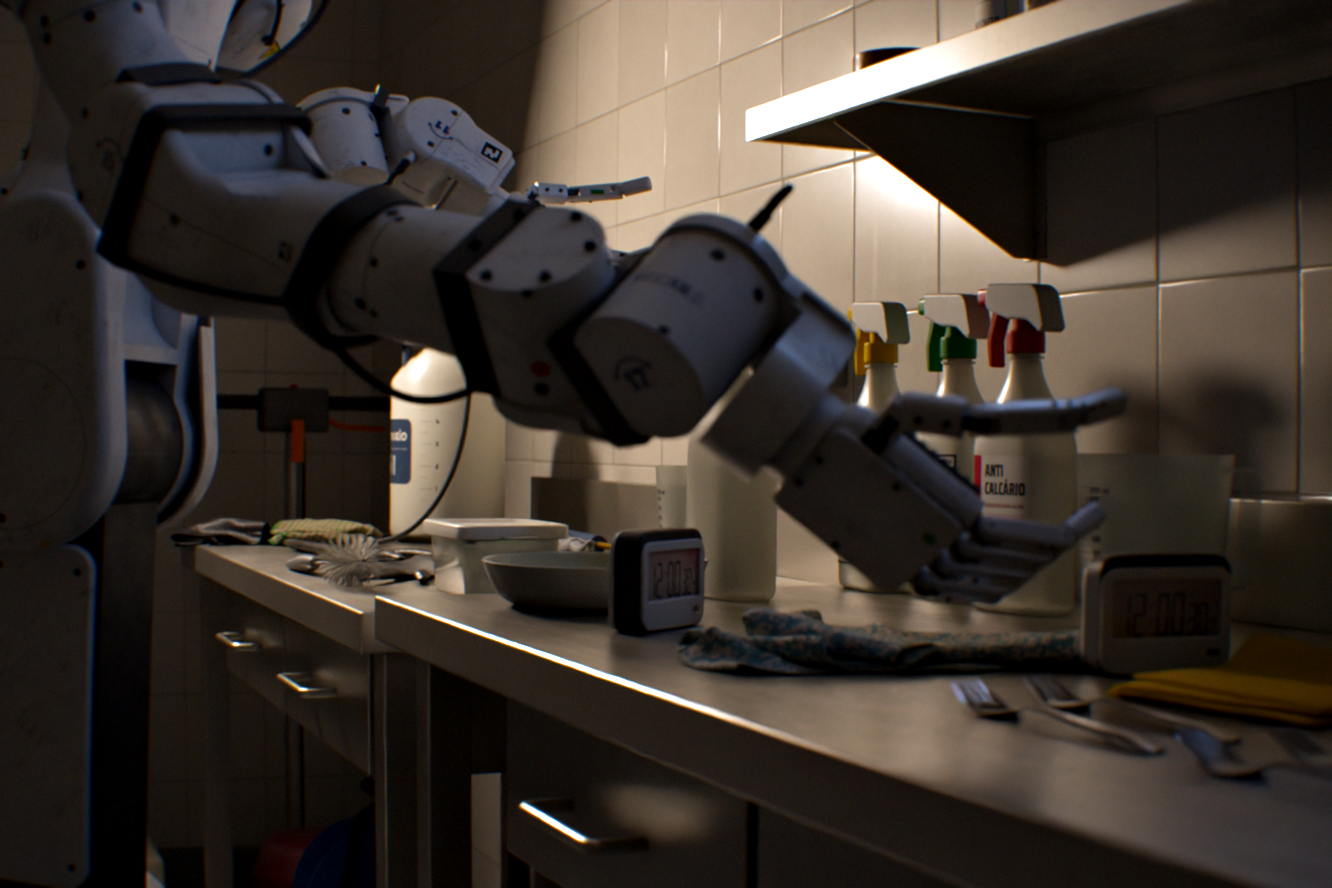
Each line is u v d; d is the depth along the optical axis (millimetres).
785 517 2114
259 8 1507
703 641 1119
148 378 1384
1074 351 1628
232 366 3884
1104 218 1585
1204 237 1457
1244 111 1406
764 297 900
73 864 1290
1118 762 768
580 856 1183
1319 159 1326
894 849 753
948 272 1828
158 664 3820
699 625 1357
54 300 1234
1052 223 1660
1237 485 1417
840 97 1525
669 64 2493
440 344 958
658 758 988
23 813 1296
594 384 901
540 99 2993
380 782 1673
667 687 1012
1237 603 1385
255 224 986
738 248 901
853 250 2012
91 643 1291
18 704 1296
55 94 1068
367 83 4000
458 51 3442
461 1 3435
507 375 935
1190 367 1474
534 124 3019
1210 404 1450
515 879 2869
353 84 3987
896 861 809
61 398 1233
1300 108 1344
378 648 1626
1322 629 1294
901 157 1623
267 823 3917
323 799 3969
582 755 1180
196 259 995
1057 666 1095
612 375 892
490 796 3206
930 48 1390
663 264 890
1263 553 1358
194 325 1420
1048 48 1257
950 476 878
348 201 971
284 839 3314
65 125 1290
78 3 1052
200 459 1445
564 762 1212
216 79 1092
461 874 1533
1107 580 1053
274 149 1074
